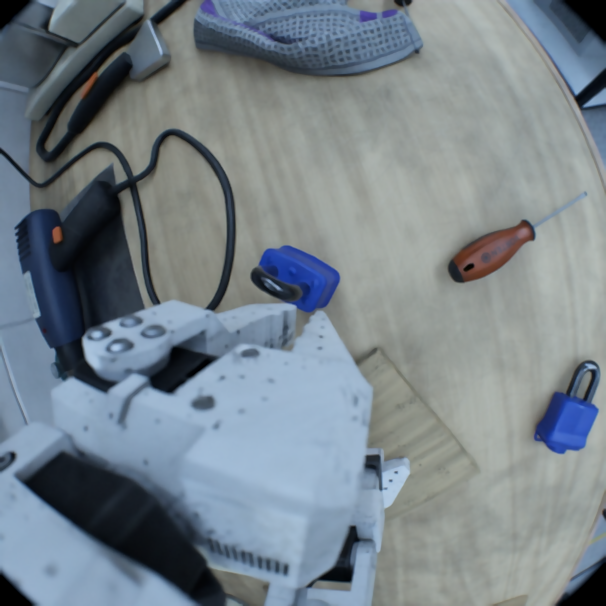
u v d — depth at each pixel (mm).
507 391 211
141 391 53
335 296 245
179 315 77
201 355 73
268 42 186
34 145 364
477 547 234
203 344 82
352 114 217
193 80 253
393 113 207
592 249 170
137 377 55
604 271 168
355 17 184
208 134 257
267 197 250
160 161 278
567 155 164
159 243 291
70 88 300
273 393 54
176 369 65
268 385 56
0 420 262
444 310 221
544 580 203
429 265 220
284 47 184
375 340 241
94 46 260
